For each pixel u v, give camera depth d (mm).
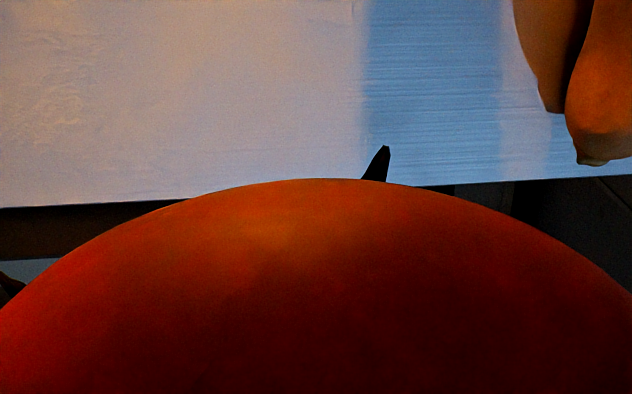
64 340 85
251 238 89
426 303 86
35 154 437
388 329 84
